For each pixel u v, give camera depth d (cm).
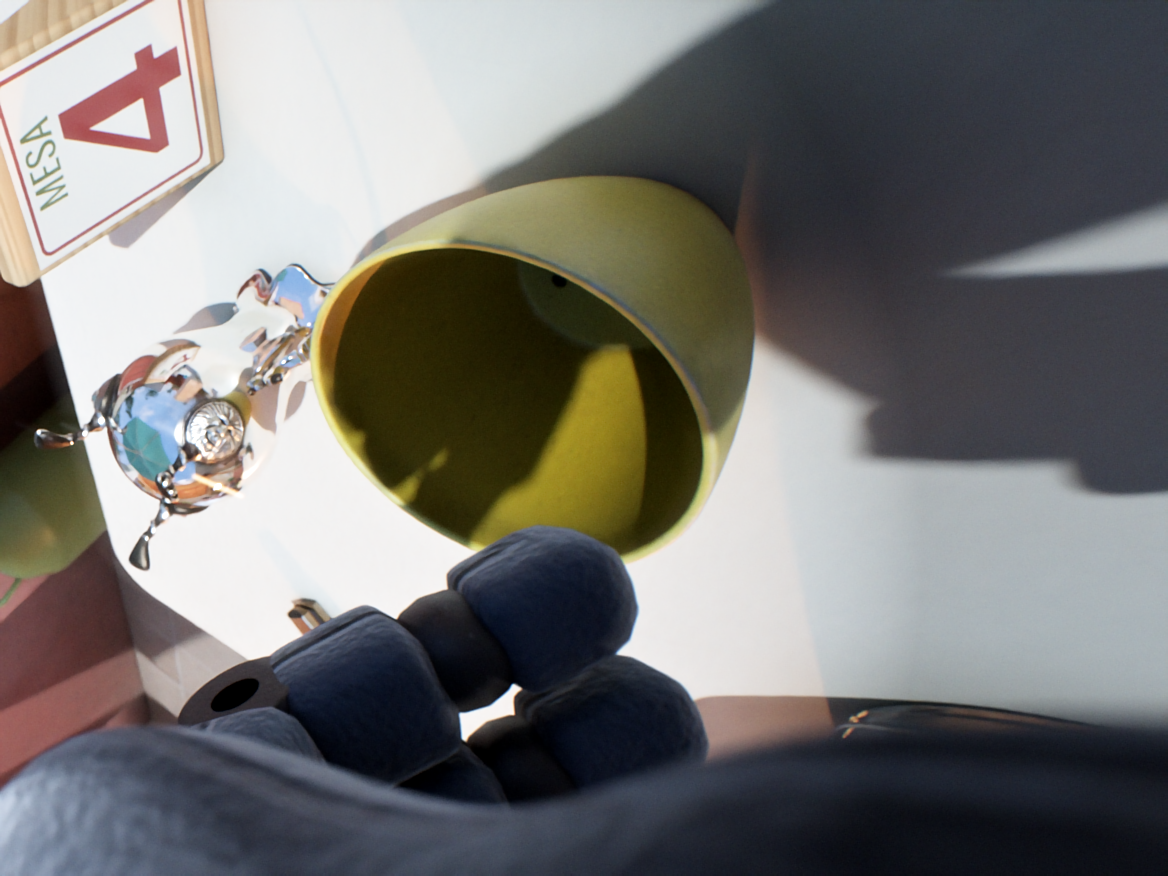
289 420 39.3
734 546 27.2
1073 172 18.6
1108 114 18.2
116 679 335.9
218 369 29.3
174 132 29.4
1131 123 18.2
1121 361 20.1
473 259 24.9
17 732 298.0
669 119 20.7
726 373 17.6
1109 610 23.3
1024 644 24.7
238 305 34.6
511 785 10.1
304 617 48.3
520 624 9.5
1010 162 18.8
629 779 9.9
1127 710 24.9
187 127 29.6
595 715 9.9
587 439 24.7
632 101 21.0
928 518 23.4
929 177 19.2
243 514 48.0
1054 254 19.4
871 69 18.7
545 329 26.0
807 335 21.9
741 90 19.7
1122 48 17.8
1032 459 21.7
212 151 30.8
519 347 26.2
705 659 31.1
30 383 208.0
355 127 26.7
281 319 32.1
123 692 347.6
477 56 22.7
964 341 20.6
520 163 23.8
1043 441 21.4
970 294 20.1
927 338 20.9
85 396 51.9
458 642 9.7
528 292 25.8
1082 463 21.4
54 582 264.2
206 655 283.0
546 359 26.0
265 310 32.4
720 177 20.8
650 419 23.3
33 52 25.3
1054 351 20.3
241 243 33.8
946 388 21.3
